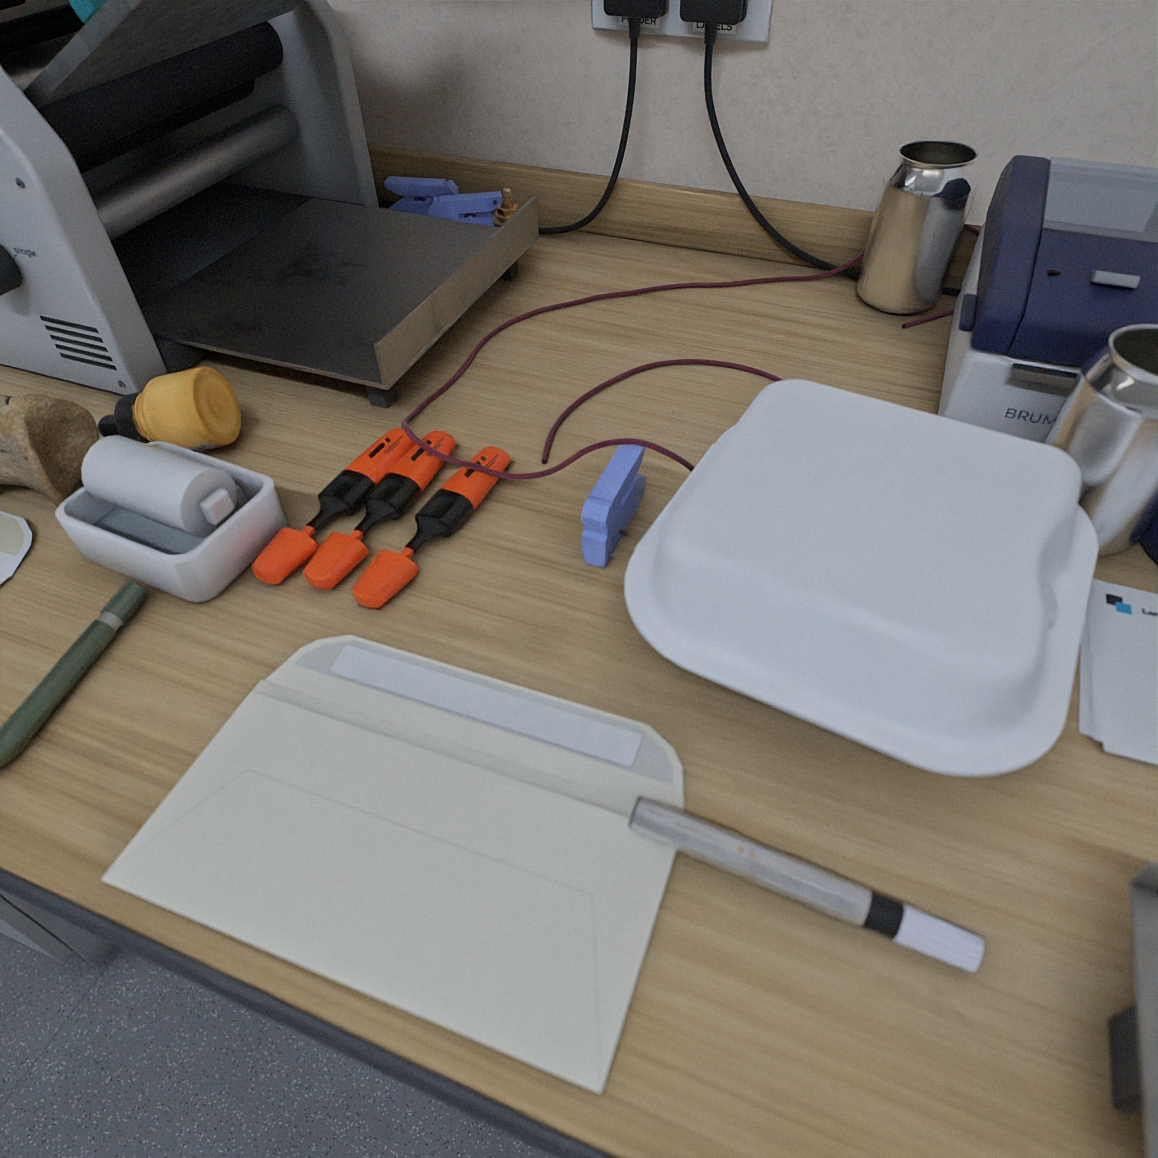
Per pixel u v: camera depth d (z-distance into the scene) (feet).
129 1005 3.616
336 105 2.262
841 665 1.078
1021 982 0.996
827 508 1.192
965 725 1.033
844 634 1.064
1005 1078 0.926
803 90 2.116
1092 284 1.467
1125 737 1.219
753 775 1.198
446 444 1.701
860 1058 0.942
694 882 1.089
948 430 1.320
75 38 1.426
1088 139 1.966
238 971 1.019
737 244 2.352
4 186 1.558
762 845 1.075
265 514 1.495
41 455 1.513
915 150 1.990
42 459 1.513
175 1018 3.577
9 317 1.838
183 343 1.893
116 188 1.906
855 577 1.095
